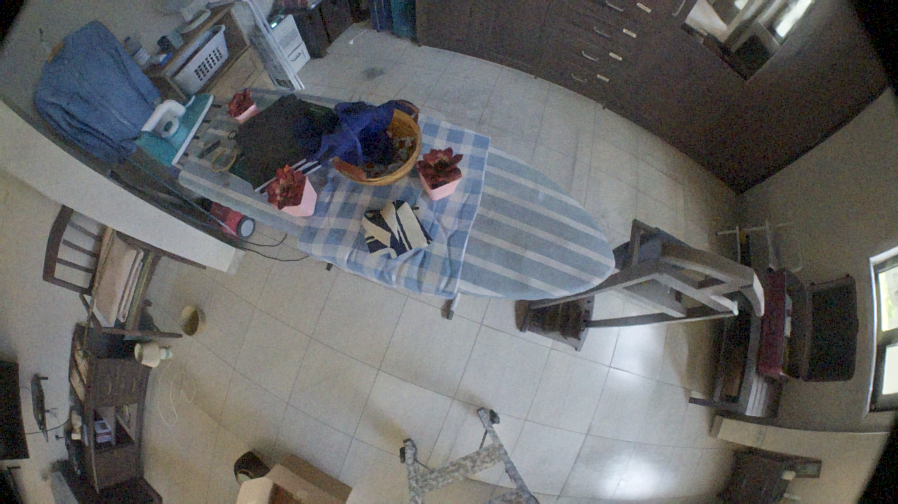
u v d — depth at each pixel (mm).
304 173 551
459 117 1705
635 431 1206
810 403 481
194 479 1035
